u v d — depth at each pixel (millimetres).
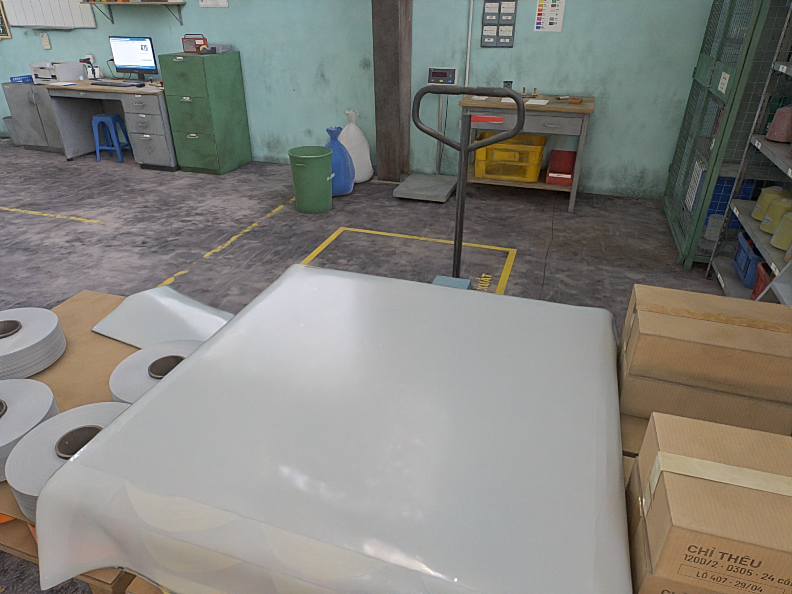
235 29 5089
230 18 5056
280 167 5459
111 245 3714
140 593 1399
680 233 3622
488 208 4408
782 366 1309
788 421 1361
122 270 3373
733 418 1407
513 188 4881
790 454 1015
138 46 5299
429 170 5129
